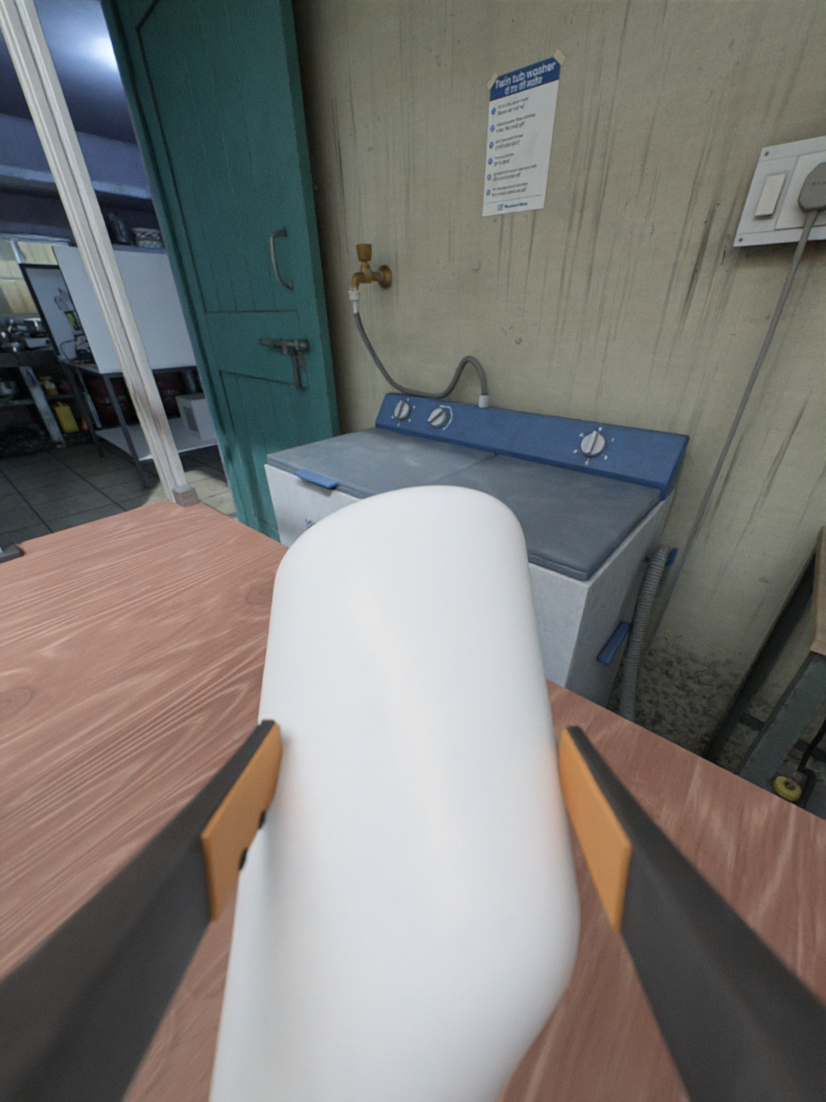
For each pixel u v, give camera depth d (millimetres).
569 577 562
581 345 888
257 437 1820
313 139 1121
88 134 3980
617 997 257
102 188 3723
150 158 1522
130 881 58
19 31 575
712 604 921
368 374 1331
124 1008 50
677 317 764
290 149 1038
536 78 760
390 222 1068
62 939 51
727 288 705
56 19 2441
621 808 73
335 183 1130
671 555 793
